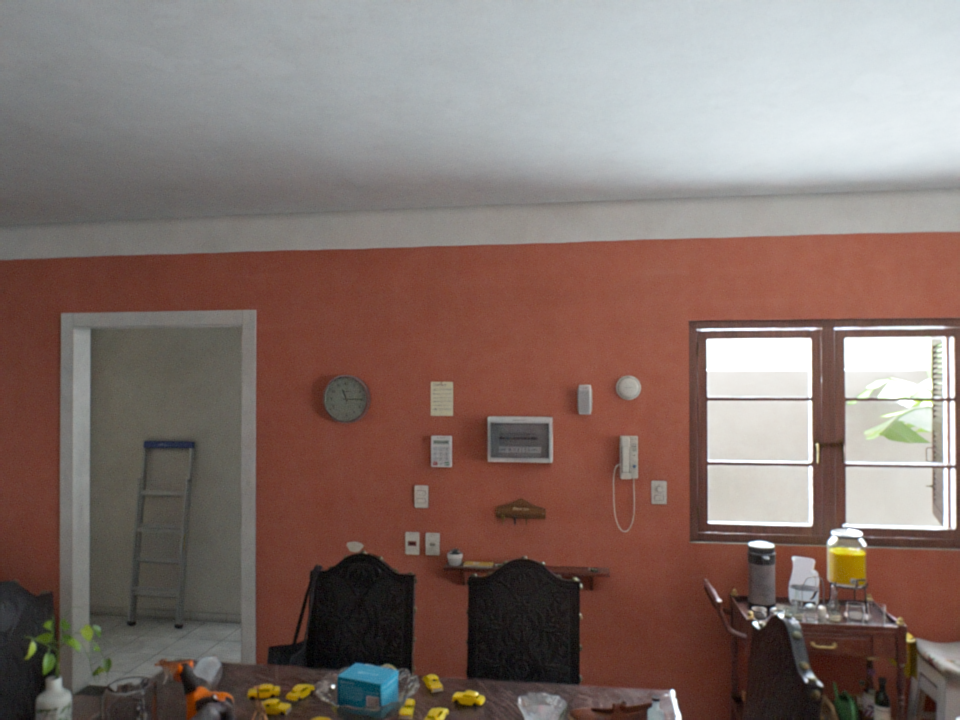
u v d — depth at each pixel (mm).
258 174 3220
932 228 3458
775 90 2278
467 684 2479
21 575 4192
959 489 3451
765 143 2796
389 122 2568
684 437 3625
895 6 1755
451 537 3801
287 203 3757
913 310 3467
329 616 2877
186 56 2033
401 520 3844
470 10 1783
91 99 2342
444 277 3827
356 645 2845
